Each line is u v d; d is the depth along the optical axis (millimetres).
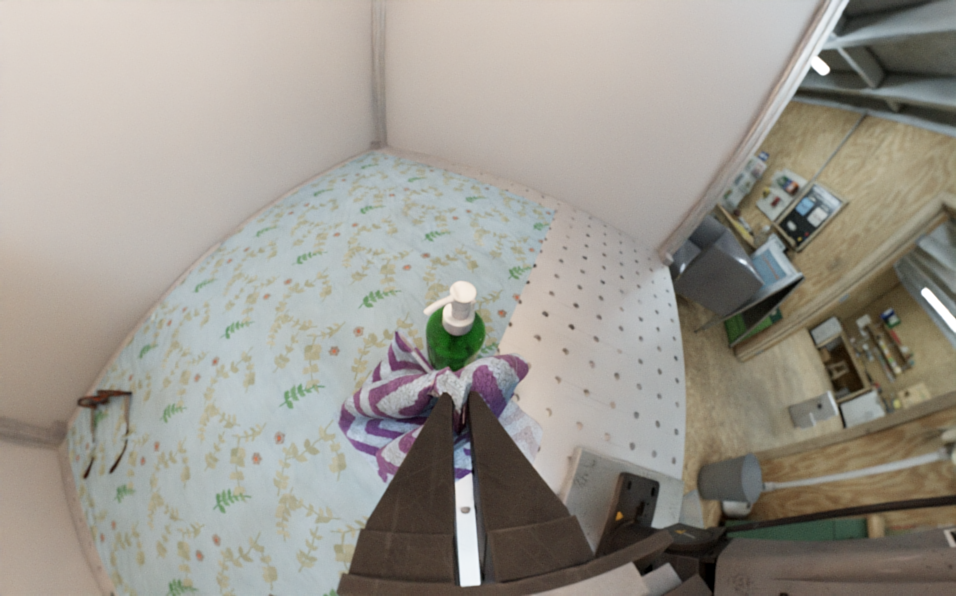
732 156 298
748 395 1179
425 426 89
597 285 442
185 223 271
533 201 598
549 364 327
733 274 975
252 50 201
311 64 333
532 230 512
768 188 1245
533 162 584
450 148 653
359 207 476
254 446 192
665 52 236
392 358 282
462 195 558
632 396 311
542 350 339
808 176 733
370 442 215
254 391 230
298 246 387
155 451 126
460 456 228
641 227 563
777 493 500
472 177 630
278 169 437
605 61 315
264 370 250
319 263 371
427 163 654
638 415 294
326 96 431
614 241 557
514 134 545
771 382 1294
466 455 230
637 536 144
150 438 131
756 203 1431
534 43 344
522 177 632
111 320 150
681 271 1191
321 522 166
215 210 329
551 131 498
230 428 193
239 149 315
